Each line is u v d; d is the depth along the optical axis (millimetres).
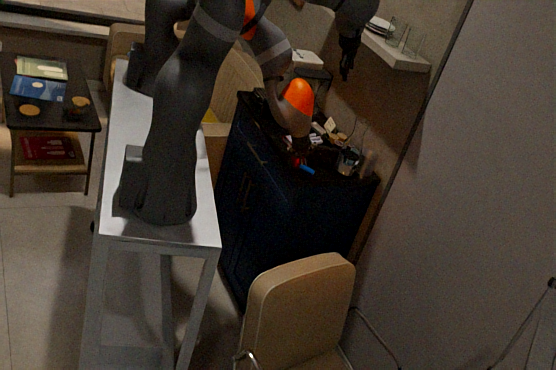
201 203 1771
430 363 2168
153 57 2191
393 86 2339
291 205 2249
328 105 2750
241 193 2662
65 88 3083
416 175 2225
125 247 1552
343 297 1965
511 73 1840
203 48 1432
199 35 1401
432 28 2144
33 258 2597
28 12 3641
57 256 2656
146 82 2222
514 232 1835
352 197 2375
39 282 2496
